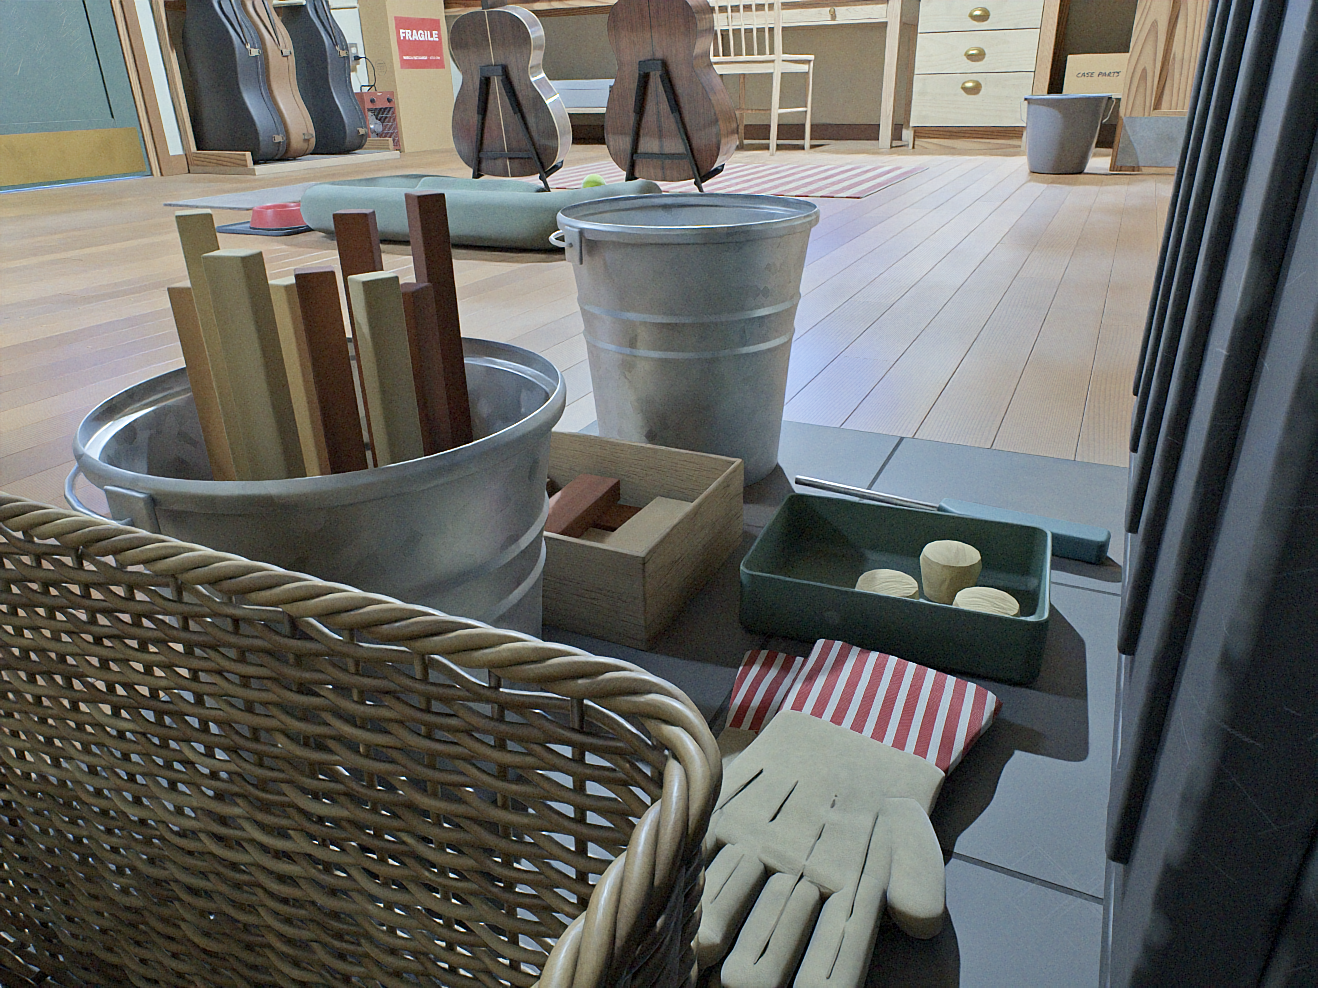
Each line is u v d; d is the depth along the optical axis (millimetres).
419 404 432
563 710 216
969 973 397
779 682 576
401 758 245
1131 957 181
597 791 504
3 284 1945
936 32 4478
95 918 365
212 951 334
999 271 1829
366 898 277
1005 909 427
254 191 3475
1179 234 396
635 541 699
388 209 2212
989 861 453
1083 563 722
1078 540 717
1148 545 272
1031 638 563
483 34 2764
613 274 772
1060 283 1716
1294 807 149
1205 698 153
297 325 440
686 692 583
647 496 791
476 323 1535
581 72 6054
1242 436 163
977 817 480
